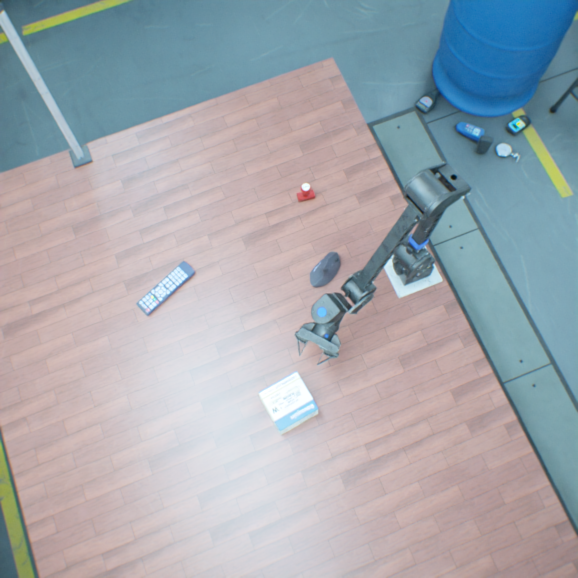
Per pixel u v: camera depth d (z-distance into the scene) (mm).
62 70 3302
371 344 2049
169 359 2048
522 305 2867
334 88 2344
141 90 3255
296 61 3289
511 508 1890
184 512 1905
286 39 3332
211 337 2067
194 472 1940
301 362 2036
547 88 3209
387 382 2011
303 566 1853
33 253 2169
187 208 2209
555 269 2917
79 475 1944
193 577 1850
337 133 2287
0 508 2649
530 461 1929
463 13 2741
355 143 2273
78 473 1946
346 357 2038
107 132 3184
